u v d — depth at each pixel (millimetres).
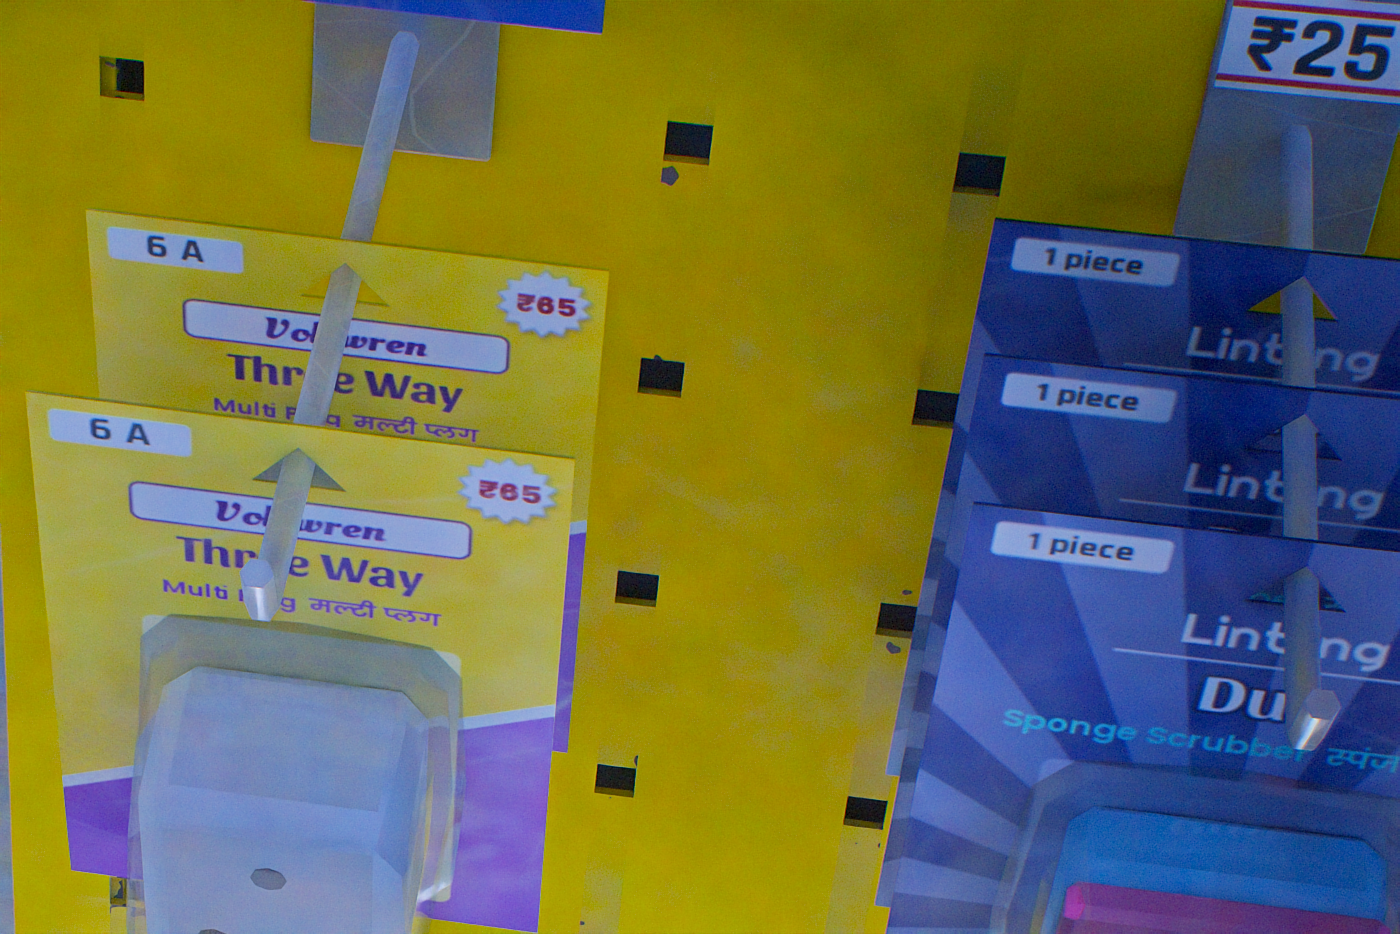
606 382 737
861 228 705
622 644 780
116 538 634
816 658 775
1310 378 629
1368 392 661
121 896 854
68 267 739
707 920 828
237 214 724
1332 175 682
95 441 615
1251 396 618
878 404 731
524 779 669
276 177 718
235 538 629
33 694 814
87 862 712
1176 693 620
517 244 719
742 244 712
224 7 695
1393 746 622
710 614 771
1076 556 600
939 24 675
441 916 707
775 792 800
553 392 658
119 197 726
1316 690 562
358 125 705
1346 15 661
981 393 626
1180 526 592
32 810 838
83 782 691
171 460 616
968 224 701
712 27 683
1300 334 636
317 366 625
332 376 625
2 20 704
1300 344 634
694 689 785
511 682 648
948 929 676
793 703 783
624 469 750
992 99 684
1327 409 618
